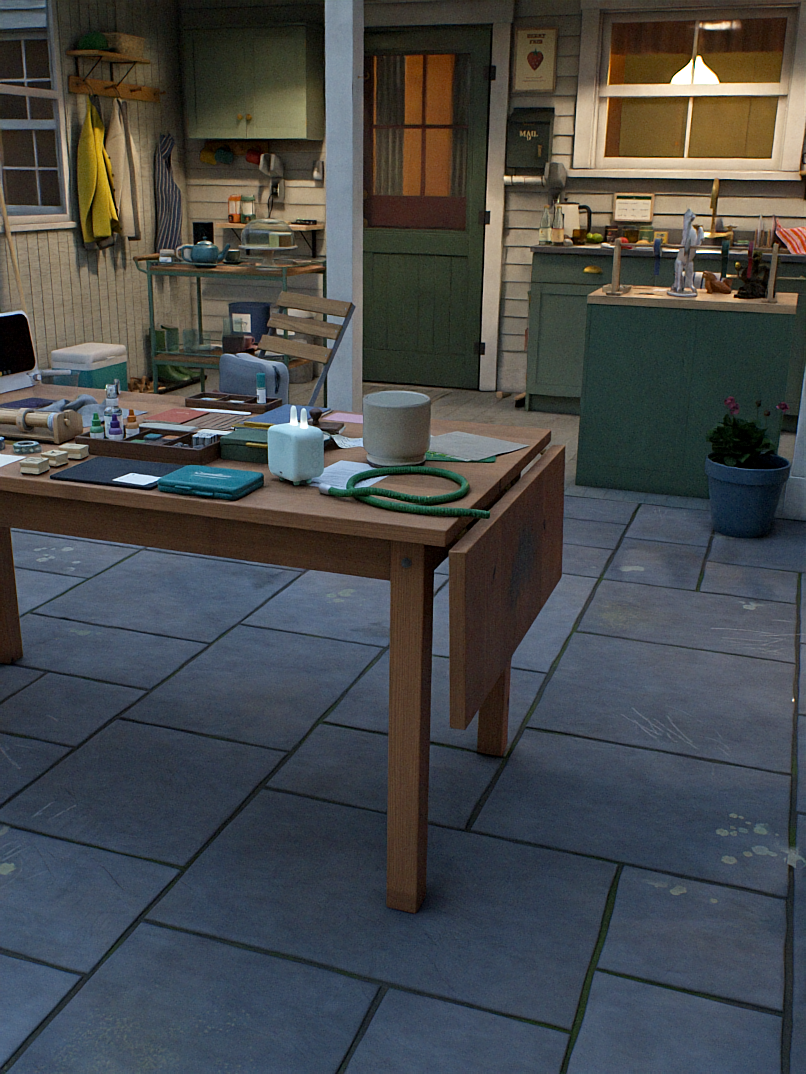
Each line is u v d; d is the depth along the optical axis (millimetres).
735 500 3951
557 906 1968
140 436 2103
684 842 2165
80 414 2178
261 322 6819
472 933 1894
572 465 4986
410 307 6681
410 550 1734
